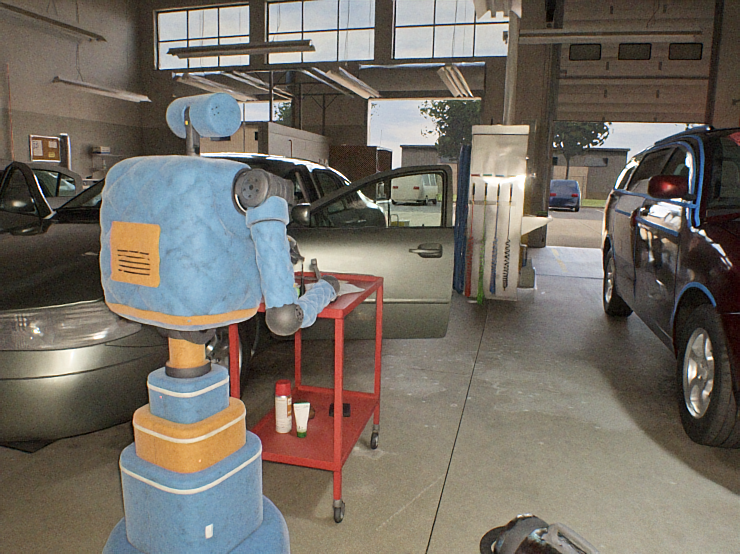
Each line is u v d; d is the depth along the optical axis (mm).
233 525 1508
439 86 10675
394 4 11175
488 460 2413
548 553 1427
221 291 1337
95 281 2146
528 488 2189
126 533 1561
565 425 2784
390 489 2165
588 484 2222
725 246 2385
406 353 3922
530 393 3213
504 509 2041
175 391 1426
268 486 2160
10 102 9496
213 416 1488
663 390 3290
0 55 9251
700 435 2473
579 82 10317
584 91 10321
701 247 2597
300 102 10235
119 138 12394
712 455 2470
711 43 9588
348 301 1981
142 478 1426
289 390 2107
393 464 2362
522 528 1529
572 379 3460
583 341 4328
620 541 1851
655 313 3409
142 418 1463
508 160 5604
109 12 11707
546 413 2930
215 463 1469
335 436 1847
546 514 2011
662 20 9743
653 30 6507
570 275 7582
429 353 3935
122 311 1391
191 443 1405
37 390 1831
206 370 1502
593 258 9498
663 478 2269
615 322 4968
